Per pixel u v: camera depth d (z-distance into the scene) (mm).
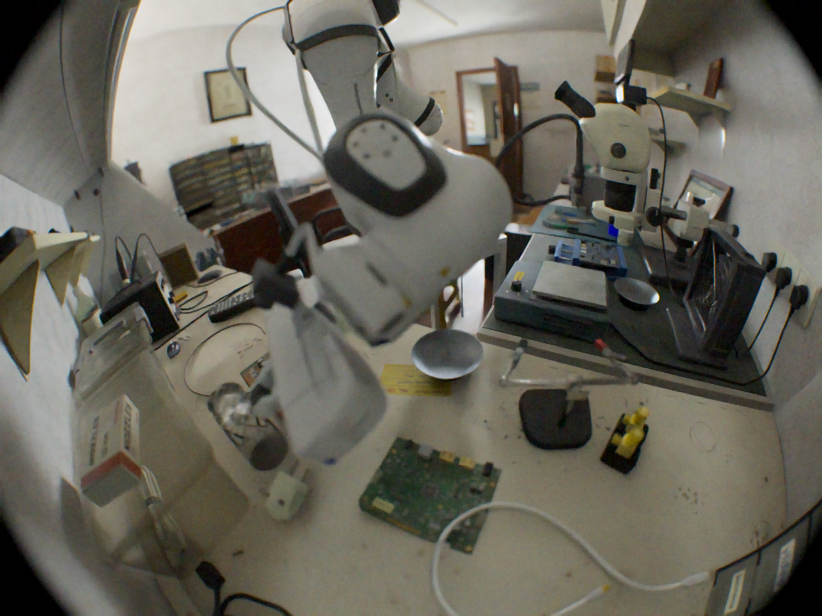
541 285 442
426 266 223
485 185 224
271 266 206
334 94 294
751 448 158
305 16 202
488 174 227
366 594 168
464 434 315
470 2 1824
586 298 396
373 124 204
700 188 581
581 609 120
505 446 293
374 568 192
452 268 234
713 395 264
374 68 286
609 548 163
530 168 3674
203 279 837
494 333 464
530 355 410
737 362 278
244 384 418
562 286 432
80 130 256
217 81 1561
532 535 201
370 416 190
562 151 3285
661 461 218
